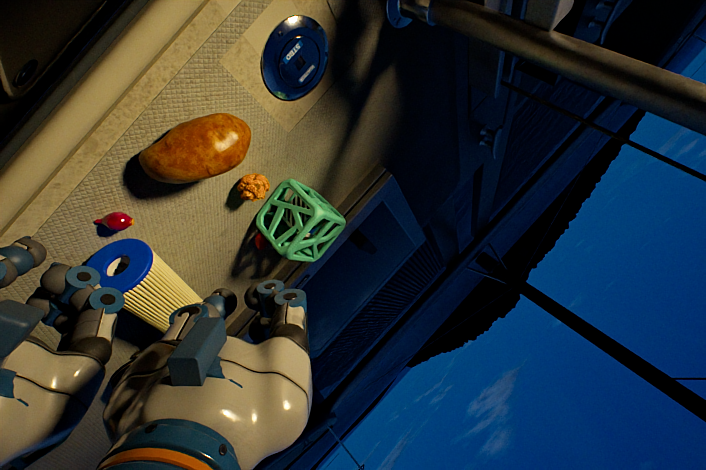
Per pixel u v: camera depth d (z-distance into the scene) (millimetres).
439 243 2729
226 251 474
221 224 431
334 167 526
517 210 3956
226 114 308
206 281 487
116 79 251
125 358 473
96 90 247
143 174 313
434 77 559
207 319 165
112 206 312
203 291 498
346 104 448
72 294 224
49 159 254
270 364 161
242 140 309
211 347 152
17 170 247
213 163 294
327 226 451
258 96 346
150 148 280
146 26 244
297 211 432
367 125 514
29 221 272
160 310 361
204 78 294
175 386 142
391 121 555
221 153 295
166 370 152
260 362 162
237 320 624
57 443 347
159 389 142
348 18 360
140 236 356
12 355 170
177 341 196
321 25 343
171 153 279
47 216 279
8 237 269
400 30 428
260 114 361
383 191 616
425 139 691
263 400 149
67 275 223
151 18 244
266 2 289
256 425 143
